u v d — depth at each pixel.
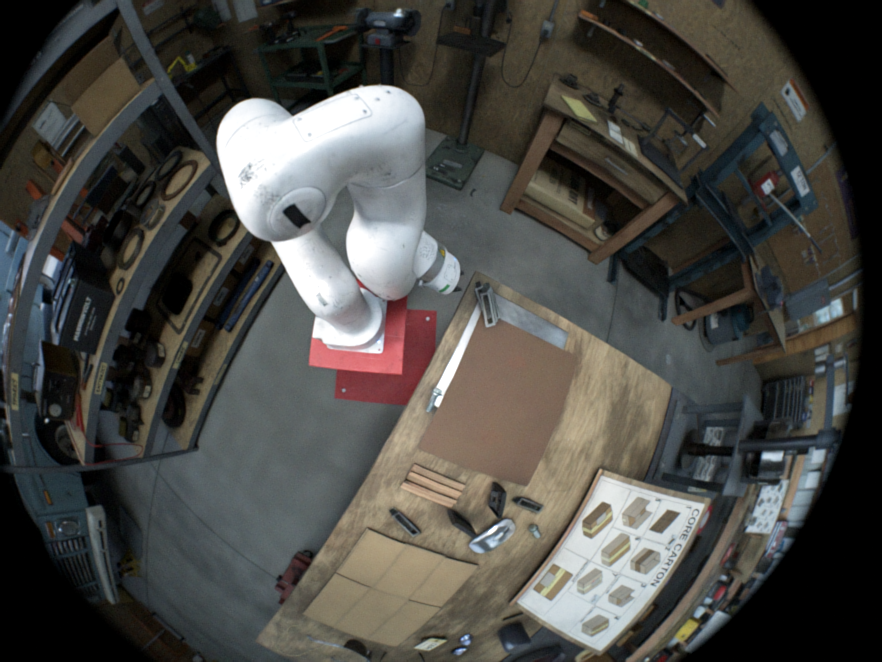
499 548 0.384
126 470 0.890
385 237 0.252
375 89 0.144
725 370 1.316
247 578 0.785
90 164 0.221
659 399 0.490
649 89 0.711
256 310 1.334
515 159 1.808
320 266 0.317
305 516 1.041
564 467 0.448
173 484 0.968
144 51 0.172
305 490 1.099
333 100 0.137
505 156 1.833
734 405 0.269
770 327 0.613
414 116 0.156
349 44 1.348
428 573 0.356
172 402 1.025
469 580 0.351
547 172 1.460
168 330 0.853
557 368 0.517
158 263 1.491
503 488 0.403
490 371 0.514
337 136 0.136
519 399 0.496
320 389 1.290
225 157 0.140
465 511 0.420
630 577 0.175
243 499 1.030
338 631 0.259
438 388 0.497
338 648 0.220
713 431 0.431
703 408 0.383
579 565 0.290
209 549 0.824
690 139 0.744
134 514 0.736
